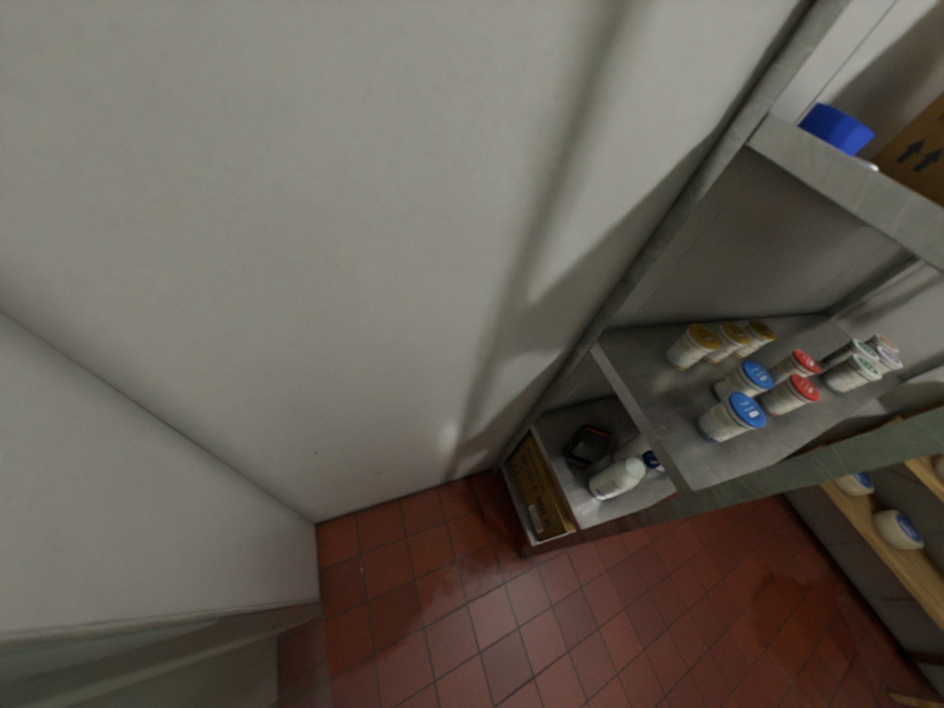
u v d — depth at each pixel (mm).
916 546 1375
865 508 1535
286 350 391
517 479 1257
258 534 622
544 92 266
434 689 936
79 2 156
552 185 343
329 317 375
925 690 1551
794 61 303
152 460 376
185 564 399
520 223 369
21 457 241
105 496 305
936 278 1365
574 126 300
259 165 234
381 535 1116
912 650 1626
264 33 185
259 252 285
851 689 1414
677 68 292
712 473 529
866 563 1731
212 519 476
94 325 282
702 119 347
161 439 398
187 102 196
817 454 339
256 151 227
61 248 230
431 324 455
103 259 245
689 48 282
